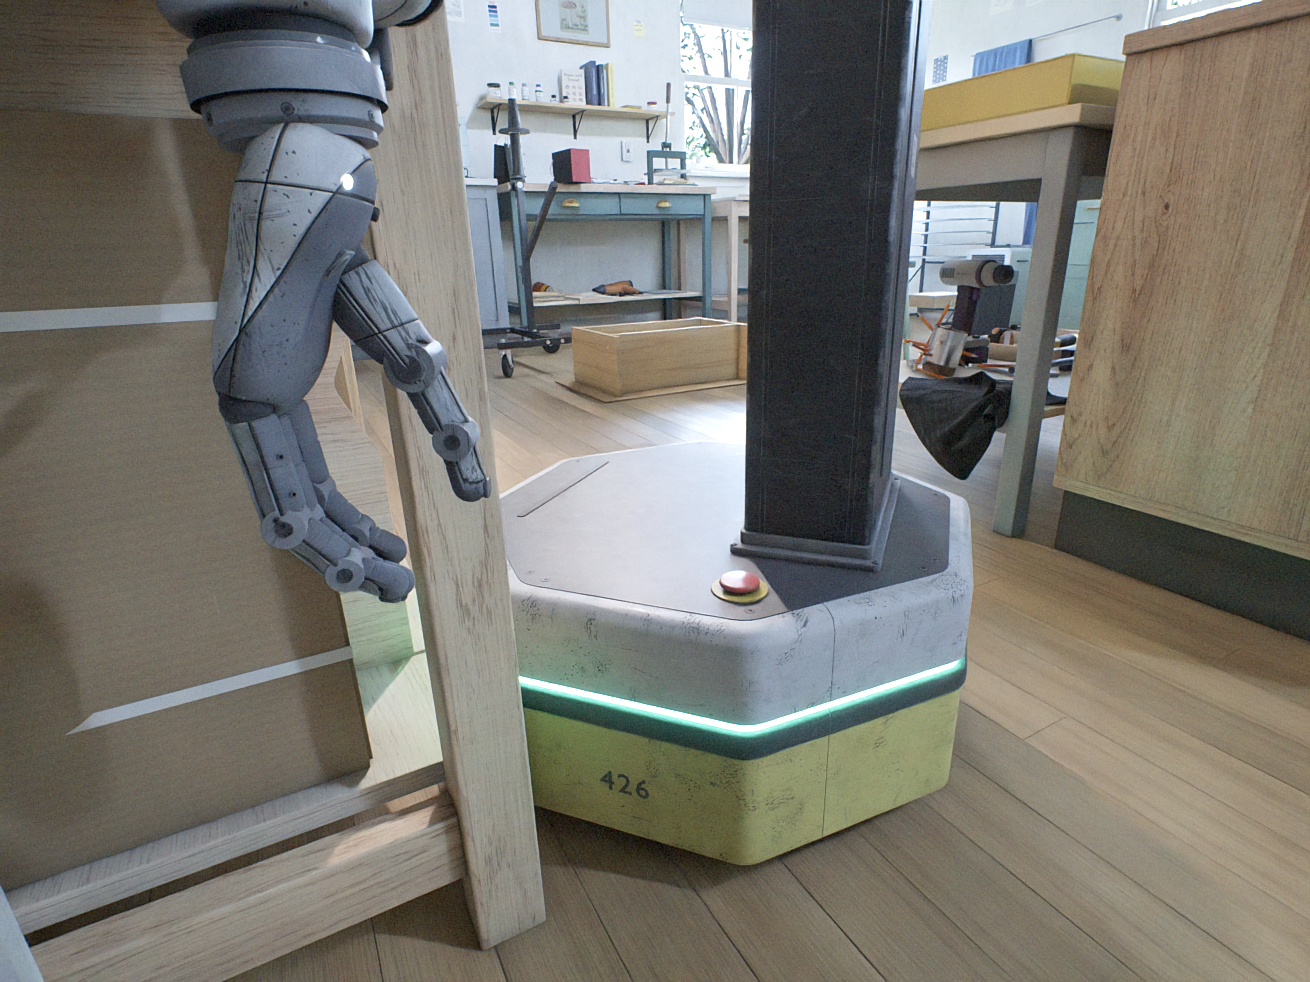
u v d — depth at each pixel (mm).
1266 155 889
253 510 458
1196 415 1010
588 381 2803
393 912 599
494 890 550
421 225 392
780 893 608
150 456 423
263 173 235
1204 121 938
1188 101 950
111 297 392
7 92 455
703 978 539
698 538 692
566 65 4197
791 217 554
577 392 2726
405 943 572
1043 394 1238
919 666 602
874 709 589
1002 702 851
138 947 439
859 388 578
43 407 392
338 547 288
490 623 483
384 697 638
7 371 380
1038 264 1171
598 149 4431
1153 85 982
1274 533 955
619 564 639
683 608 559
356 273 289
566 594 588
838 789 606
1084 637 984
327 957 562
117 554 428
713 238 5008
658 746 580
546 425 2230
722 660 531
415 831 515
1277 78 866
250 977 548
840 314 564
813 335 577
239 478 449
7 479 393
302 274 254
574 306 4643
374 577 294
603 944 567
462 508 450
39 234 371
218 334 254
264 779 512
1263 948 551
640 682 567
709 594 581
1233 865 624
